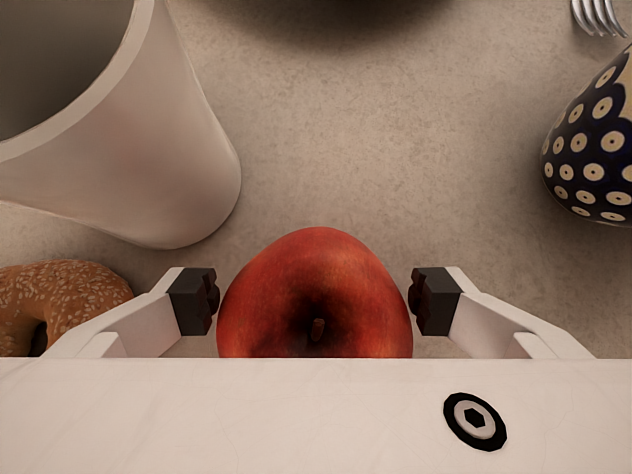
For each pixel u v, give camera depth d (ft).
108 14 0.320
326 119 0.534
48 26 0.321
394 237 0.488
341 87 0.549
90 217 0.297
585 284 0.472
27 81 0.340
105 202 0.271
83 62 0.367
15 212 0.496
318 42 0.570
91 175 0.228
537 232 0.490
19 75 0.331
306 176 0.510
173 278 0.298
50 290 0.394
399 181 0.509
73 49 0.350
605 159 0.371
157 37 0.211
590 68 0.559
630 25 0.580
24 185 0.207
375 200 0.501
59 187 0.223
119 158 0.232
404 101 0.543
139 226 0.357
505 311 0.243
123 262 0.478
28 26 0.312
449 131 0.530
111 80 0.188
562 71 0.557
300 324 0.294
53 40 0.333
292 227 0.491
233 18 0.582
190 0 0.591
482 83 0.551
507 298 0.467
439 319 0.288
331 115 0.536
